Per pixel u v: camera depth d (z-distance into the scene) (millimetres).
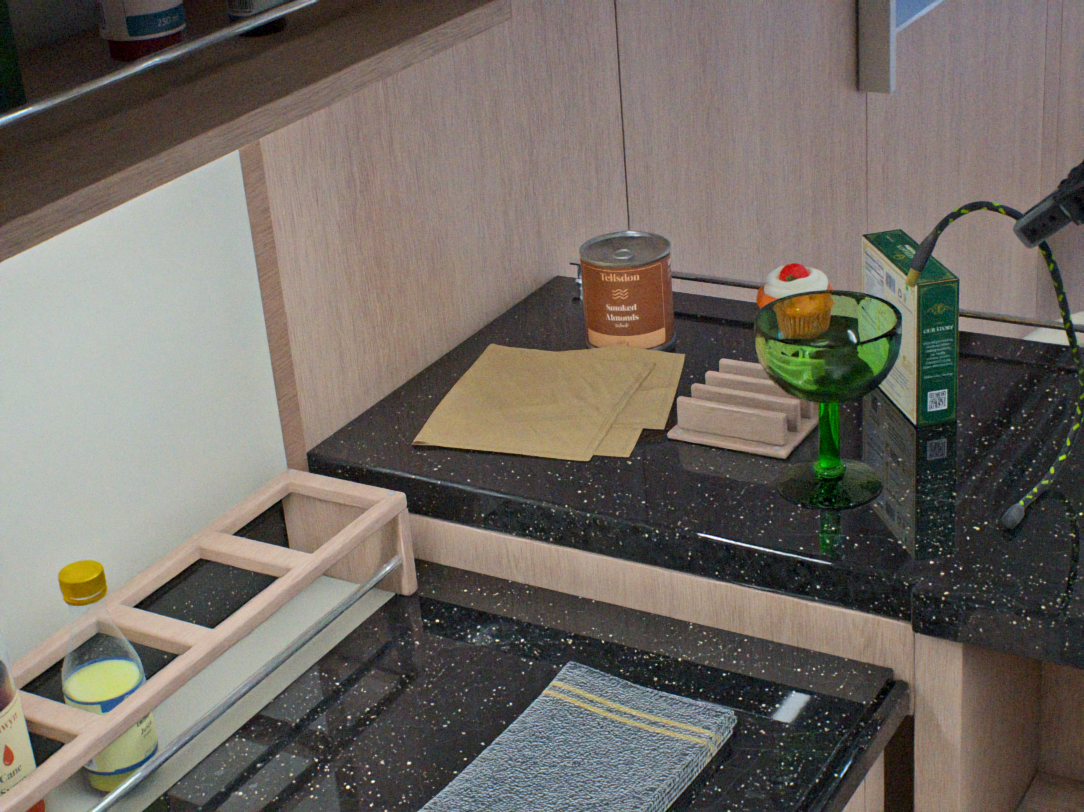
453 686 1425
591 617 1499
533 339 1818
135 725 1306
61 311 1338
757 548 1423
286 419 1594
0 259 933
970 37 3059
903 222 2913
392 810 1292
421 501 1581
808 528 1440
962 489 1477
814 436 1581
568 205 1979
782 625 1440
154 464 1451
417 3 1303
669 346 1776
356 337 1679
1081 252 3914
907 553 1394
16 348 1306
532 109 1885
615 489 1523
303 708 1414
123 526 1431
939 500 1463
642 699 1359
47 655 1341
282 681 1447
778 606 1434
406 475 1579
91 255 1356
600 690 1372
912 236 2960
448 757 1343
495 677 1432
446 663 1455
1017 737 1553
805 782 1284
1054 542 1392
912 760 1701
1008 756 1536
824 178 2598
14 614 1344
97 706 1287
